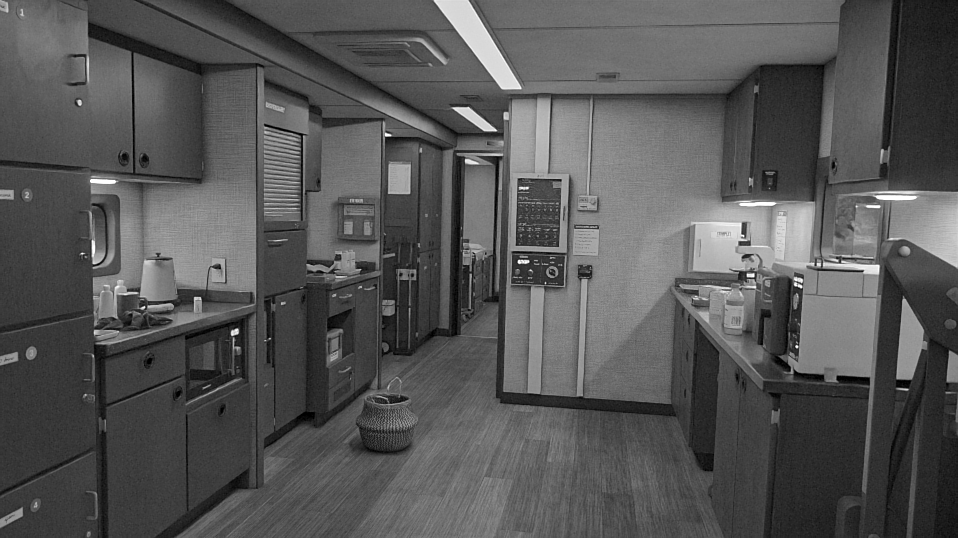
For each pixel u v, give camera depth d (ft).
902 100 6.321
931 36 6.239
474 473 11.765
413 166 20.770
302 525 9.696
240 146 10.503
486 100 16.447
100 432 7.530
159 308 9.392
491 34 10.050
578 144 15.297
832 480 6.687
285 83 12.034
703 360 12.028
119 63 8.637
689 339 12.658
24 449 6.450
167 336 8.431
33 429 6.546
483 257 29.918
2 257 6.125
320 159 15.087
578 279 15.528
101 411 7.546
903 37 6.280
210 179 10.633
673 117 14.899
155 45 9.341
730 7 8.564
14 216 6.233
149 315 8.526
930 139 6.306
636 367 15.452
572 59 11.744
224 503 10.336
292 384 13.214
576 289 15.553
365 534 9.481
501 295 16.260
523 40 10.515
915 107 6.307
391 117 16.193
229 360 10.268
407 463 12.141
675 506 10.655
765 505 6.880
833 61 11.140
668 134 14.944
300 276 13.375
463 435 13.715
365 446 12.941
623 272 15.341
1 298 6.132
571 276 15.550
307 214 16.928
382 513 10.142
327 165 16.740
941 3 6.205
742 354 7.896
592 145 15.246
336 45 10.478
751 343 8.590
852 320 6.668
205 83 10.524
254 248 10.593
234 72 10.428
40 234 6.534
